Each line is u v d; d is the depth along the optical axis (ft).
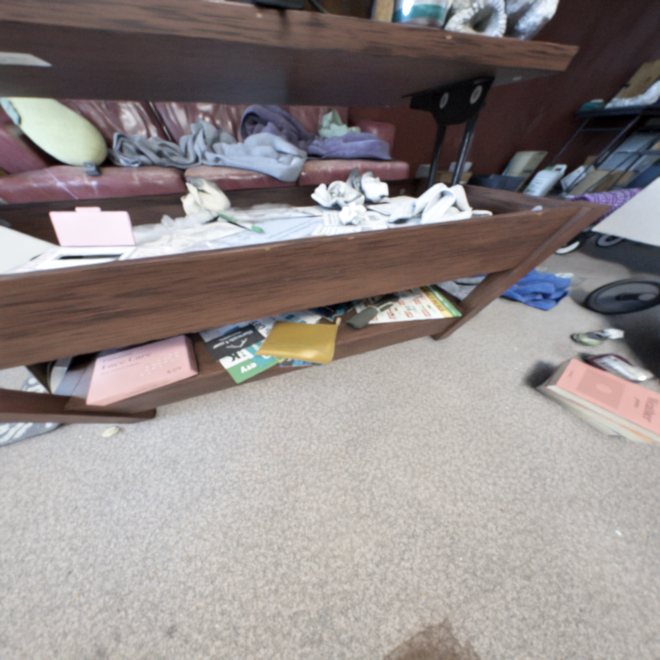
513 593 0.924
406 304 1.635
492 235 0.808
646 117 6.289
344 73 0.801
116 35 0.501
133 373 1.077
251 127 3.253
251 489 1.212
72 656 0.821
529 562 0.991
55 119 2.525
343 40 0.596
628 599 0.908
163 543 1.051
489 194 1.157
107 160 3.446
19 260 0.891
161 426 1.488
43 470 1.294
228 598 0.922
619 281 2.185
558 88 5.237
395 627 0.862
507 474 1.253
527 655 0.812
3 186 2.486
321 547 1.035
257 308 0.770
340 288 0.816
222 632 0.858
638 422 1.249
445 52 0.679
